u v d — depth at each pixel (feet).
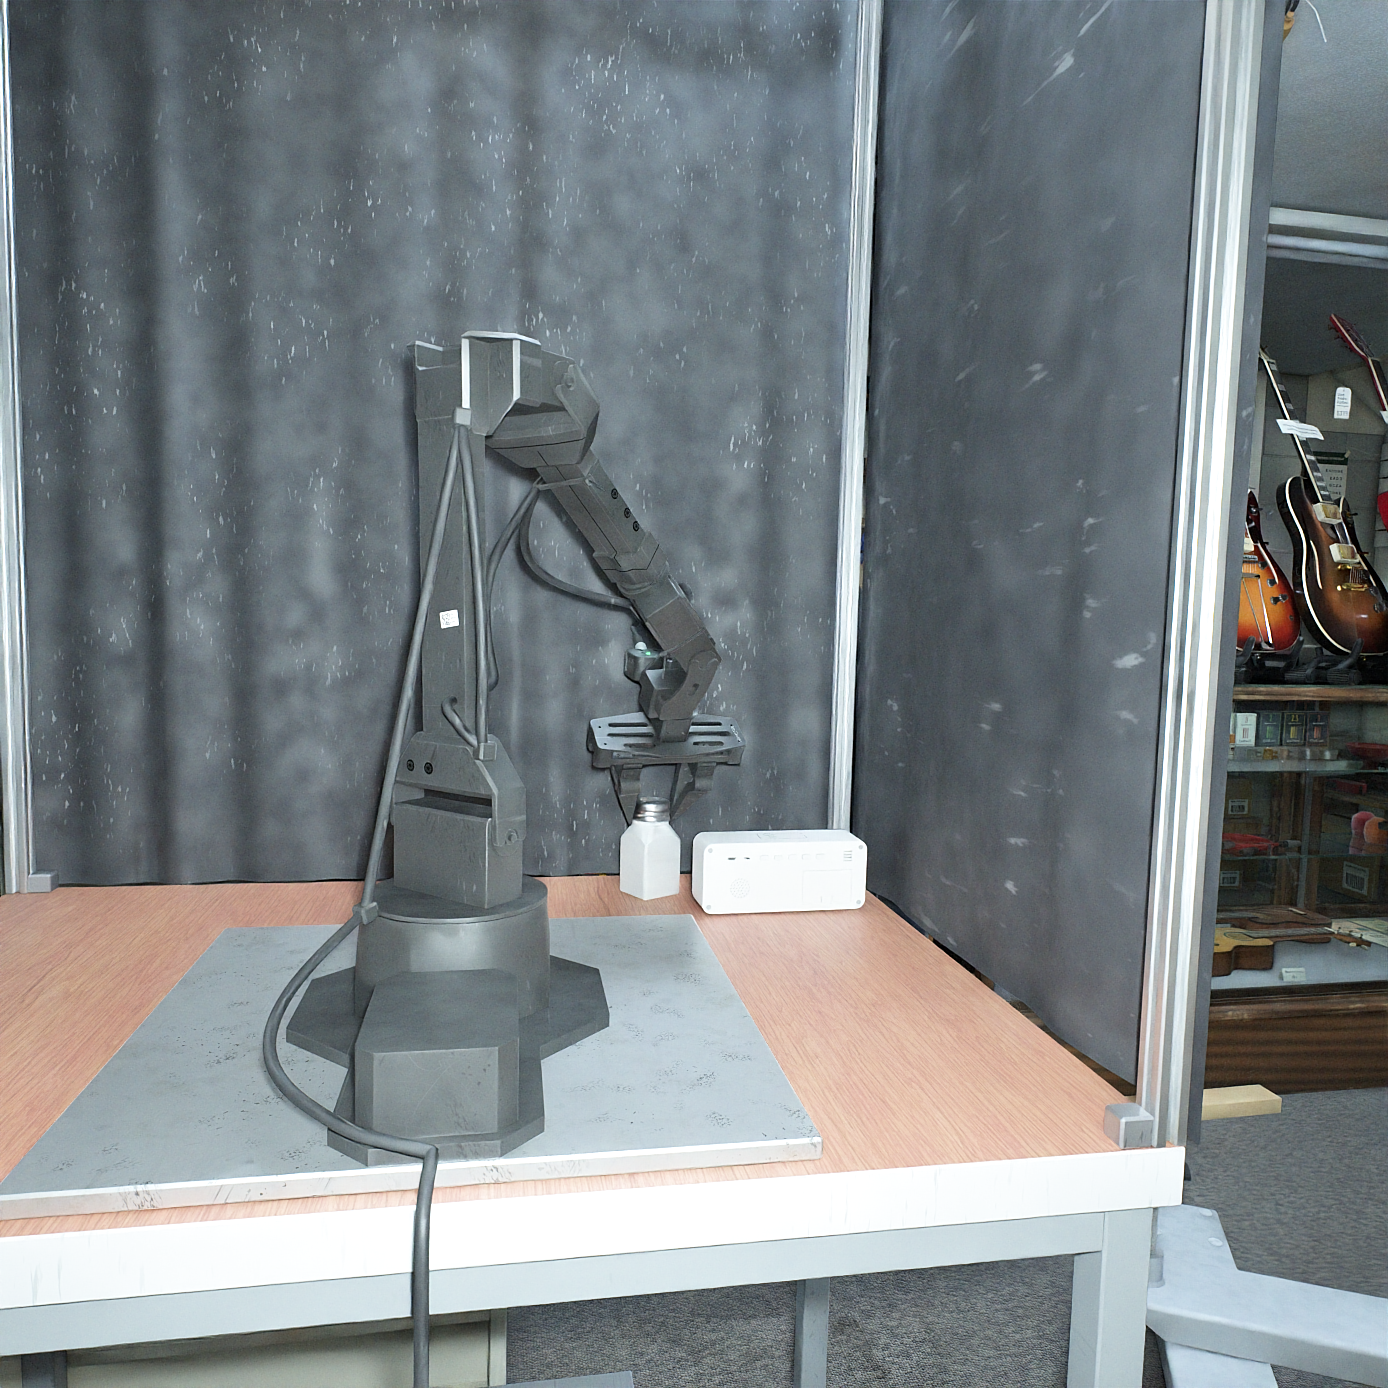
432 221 3.373
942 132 3.053
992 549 2.690
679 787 3.411
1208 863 1.858
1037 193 2.480
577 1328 5.163
